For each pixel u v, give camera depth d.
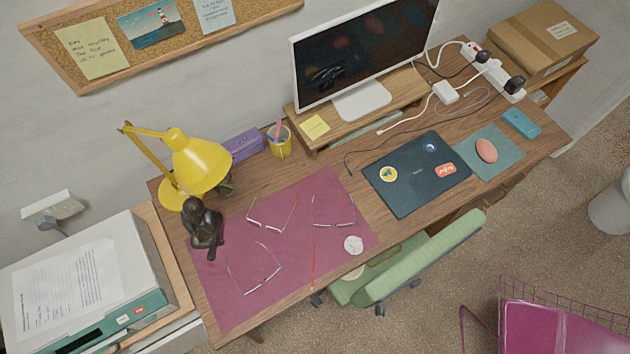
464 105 1.423
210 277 1.144
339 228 1.209
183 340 1.485
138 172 1.284
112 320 1.075
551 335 1.354
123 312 1.081
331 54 1.036
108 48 0.863
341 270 1.150
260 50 1.126
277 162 1.321
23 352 1.024
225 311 1.100
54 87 0.889
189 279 1.143
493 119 1.393
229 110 1.269
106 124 1.053
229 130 1.354
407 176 1.269
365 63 1.151
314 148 1.232
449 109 1.415
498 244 1.940
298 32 1.146
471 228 1.024
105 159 1.157
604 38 1.629
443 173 1.272
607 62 1.664
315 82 1.099
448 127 1.379
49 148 1.019
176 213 1.240
